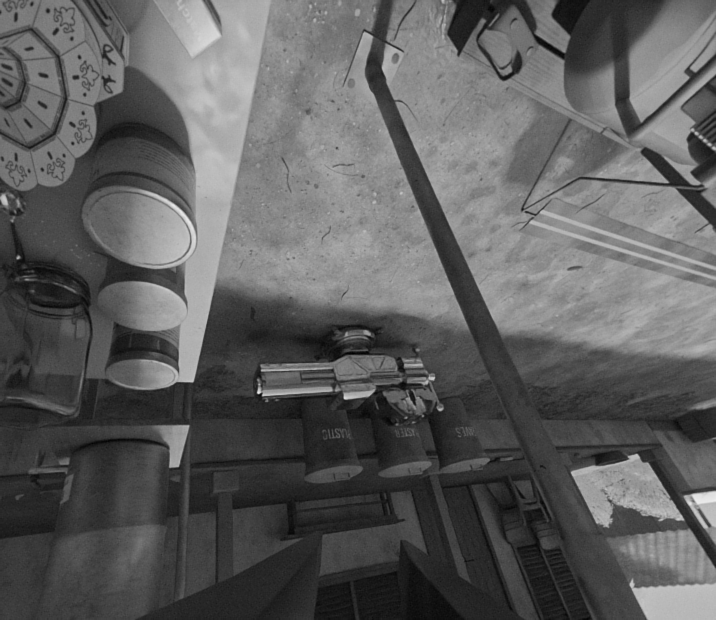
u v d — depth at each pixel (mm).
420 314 2165
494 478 5953
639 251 1980
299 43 971
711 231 1940
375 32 979
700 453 5900
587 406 4566
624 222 1775
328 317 2036
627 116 668
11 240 500
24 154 271
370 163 1283
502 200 1527
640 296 2412
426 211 748
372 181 1344
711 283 2407
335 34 968
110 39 307
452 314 2224
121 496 854
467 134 1256
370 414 3274
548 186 1507
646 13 670
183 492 1642
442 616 63
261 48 364
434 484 3693
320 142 1192
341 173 1297
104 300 479
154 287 472
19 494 2514
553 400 4130
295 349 2278
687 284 2378
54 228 493
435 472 3721
